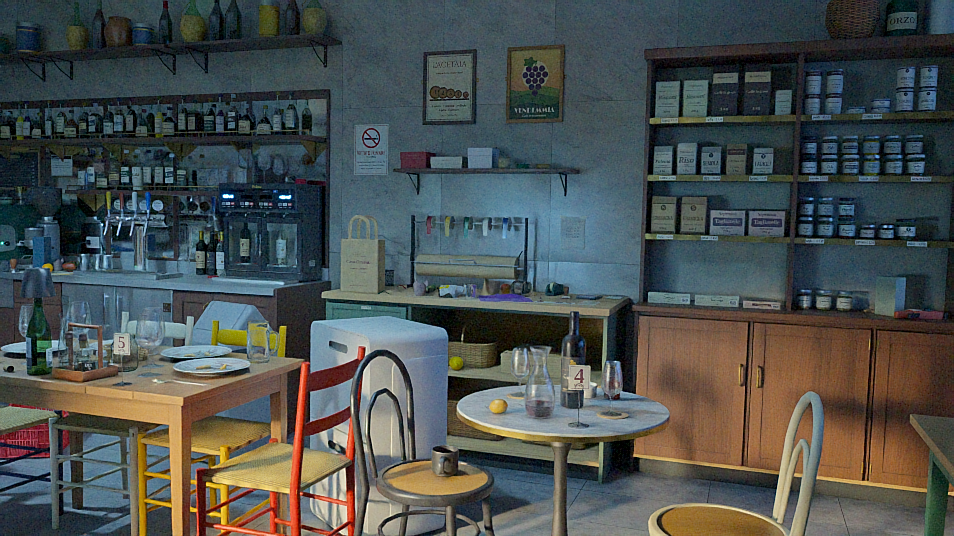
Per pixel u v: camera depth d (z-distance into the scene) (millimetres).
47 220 5628
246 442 3064
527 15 4606
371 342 3050
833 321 3761
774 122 4037
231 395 2798
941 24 3711
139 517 3115
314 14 4880
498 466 4209
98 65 5701
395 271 5005
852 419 3775
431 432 3245
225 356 3182
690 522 2314
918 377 3667
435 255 4748
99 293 5036
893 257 4028
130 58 5600
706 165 4088
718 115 4051
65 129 5641
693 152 4105
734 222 4057
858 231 3947
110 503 3598
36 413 3389
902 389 3693
